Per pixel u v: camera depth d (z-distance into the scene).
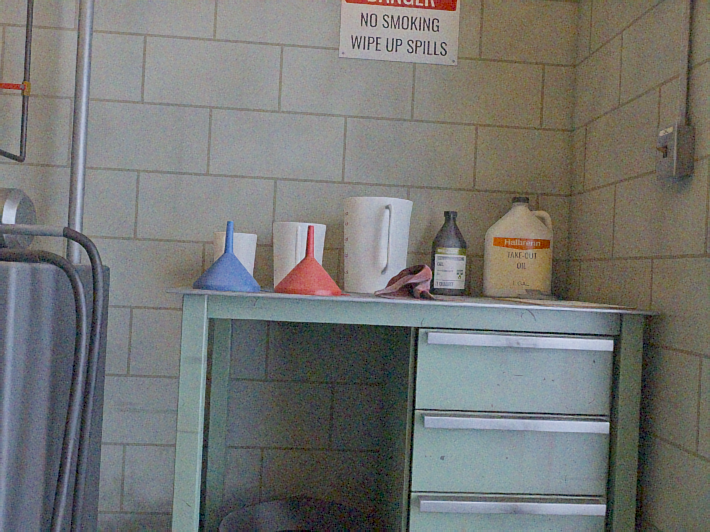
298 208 1.945
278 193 1.941
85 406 1.402
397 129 1.969
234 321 1.930
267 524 1.788
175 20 1.921
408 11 1.970
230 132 1.932
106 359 1.902
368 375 1.958
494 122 1.991
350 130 1.958
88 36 1.772
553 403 1.426
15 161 1.886
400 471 1.470
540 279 1.828
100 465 1.899
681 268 1.388
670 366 1.412
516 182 1.995
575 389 1.430
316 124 1.951
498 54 1.993
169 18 1.920
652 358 1.486
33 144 1.890
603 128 1.795
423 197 1.973
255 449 1.933
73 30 1.899
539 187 2.000
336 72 1.956
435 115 1.977
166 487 1.913
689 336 1.348
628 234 1.626
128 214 1.909
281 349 1.940
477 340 1.380
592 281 1.817
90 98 1.902
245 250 1.711
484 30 1.990
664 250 1.458
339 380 1.952
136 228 1.910
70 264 1.302
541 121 2.001
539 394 1.424
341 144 1.956
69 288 1.538
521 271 1.826
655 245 1.497
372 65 1.964
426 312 1.406
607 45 1.796
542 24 2.003
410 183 1.971
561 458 1.427
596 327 1.434
